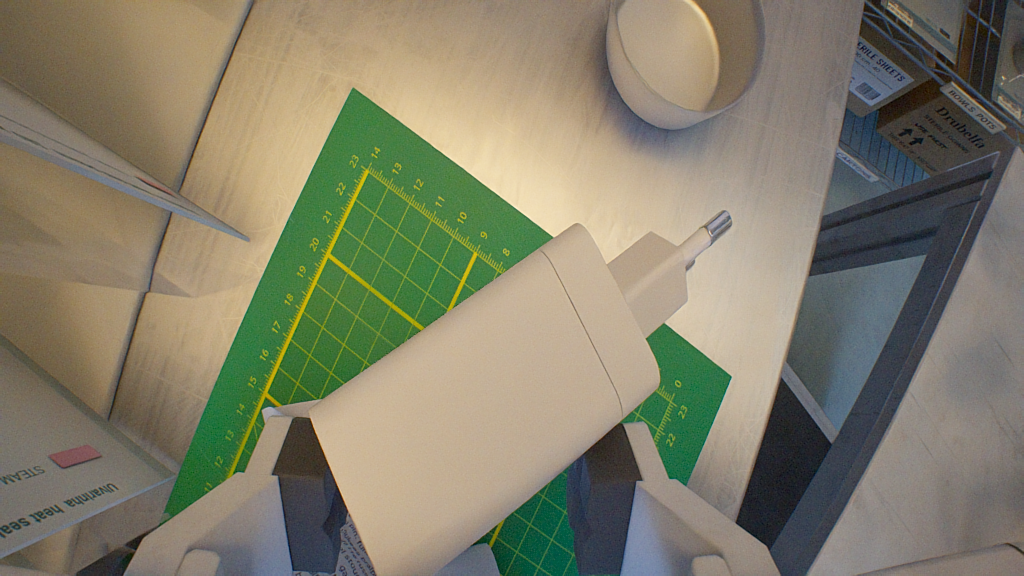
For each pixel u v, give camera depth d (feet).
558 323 0.310
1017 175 1.083
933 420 1.035
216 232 0.709
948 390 1.041
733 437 0.711
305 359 0.693
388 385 0.288
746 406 0.714
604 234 0.724
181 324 0.699
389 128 0.716
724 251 0.727
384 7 0.736
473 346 0.300
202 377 0.696
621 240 0.724
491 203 0.713
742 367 0.717
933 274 1.171
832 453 1.177
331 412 0.281
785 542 1.143
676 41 0.740
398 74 0.730
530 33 0.739
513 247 0.710
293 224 0.704
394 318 0.700
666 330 0.708
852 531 1.014
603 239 0.723
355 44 0.731
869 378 1.203
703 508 0.284
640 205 0.728
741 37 0.685
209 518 0.257
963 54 2.593
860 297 3.746
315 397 0.690
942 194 1.294
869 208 1.669
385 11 0.736
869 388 1.182
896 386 1.082
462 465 0.282
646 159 0.732
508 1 0.741
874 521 1.017
